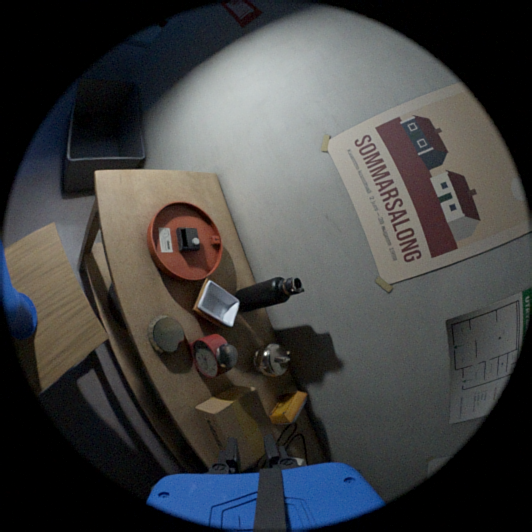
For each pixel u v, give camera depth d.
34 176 0.792
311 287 0.711
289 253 0.733
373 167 0.529
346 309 0.656
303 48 0.526
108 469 0.660
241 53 0.656
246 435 0.484
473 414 0.415
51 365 0.382
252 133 0.717
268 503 0.055
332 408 0.747
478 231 0.395
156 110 1.035
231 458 0.113
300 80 0.572
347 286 0.642
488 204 0.363
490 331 0.395
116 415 0.871
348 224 0.606
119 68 1.362
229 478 0.077
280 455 0.126
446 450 0.468
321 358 0.737
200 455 0.452
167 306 0.552
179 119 0.925
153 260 0.554
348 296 0.646
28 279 0.392
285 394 0.735
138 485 0.723
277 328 0.820
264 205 0.751
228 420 0.468
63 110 0.936
